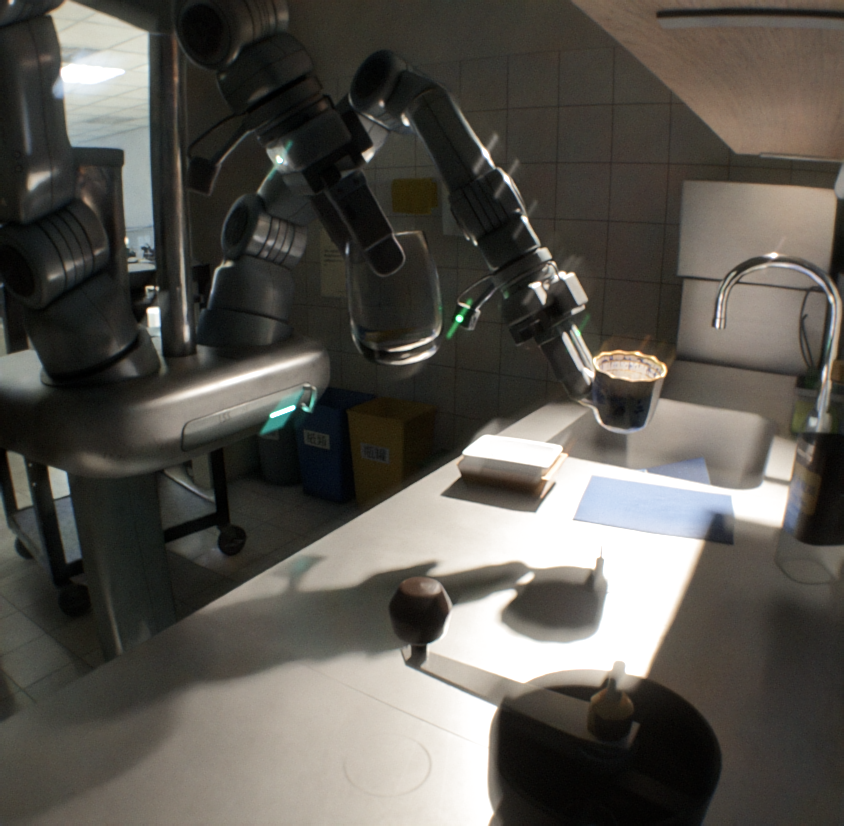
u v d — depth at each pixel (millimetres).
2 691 1603
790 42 337
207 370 848
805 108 524
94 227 724
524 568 667
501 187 675
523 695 263
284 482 3047
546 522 769
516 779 269
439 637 275
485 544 718
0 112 575
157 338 1066
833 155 801
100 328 745
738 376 1510
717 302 992
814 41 326
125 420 727
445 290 2633
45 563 1909
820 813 349
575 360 698
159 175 836
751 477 1224
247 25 436
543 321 672
